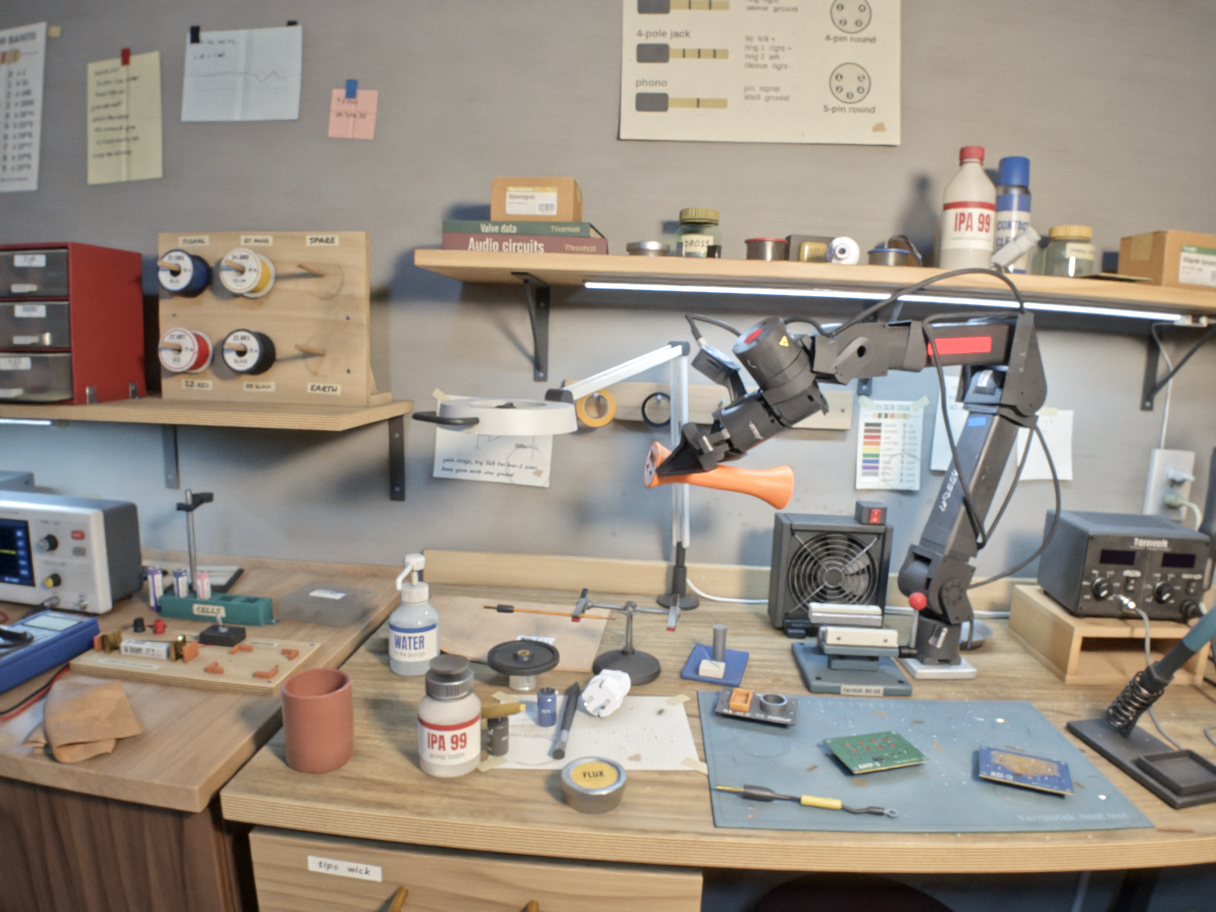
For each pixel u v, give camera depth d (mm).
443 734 646
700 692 843
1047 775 654
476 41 1080
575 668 889
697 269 880
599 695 774
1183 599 869
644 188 1103
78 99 1121
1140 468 1128
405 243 1134
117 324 997
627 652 885
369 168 1119
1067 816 609
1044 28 1029
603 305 1134
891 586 1152
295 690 679
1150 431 1118
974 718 793
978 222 888
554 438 1171
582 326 1141
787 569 1021
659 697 831
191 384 1038
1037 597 987
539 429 750
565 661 908
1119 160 1054
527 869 622
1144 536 867
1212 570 901
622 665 873
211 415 904
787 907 905
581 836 596
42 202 1153
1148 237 933
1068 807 622
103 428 1211
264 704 769
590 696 777
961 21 1036
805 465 1157
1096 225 1073
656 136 1080
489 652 837
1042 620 954
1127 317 1092
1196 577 863
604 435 1166
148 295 1169
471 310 1146
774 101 1069
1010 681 895
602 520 1189
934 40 1043
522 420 741
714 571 1164
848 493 1161
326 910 642
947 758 710
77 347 921
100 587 951
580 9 1064
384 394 1096
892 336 805
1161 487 1114
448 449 1180
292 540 1223
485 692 828
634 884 619
